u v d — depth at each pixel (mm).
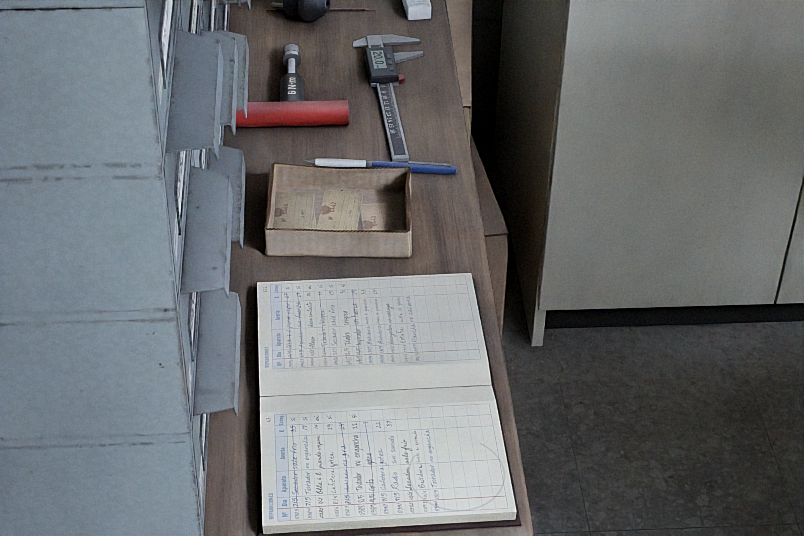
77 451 961
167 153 855
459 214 1374
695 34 2032
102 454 964
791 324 2467
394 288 1276
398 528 1087
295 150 1446
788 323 2469
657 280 2316
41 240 848
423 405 1168
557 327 2449
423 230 1355
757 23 2027
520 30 2445
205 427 1074
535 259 2347
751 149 2164
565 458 2233
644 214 2230
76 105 791
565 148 2142
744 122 2132
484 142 2846
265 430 1145
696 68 2068
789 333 2451
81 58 773
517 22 2477
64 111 793
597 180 2183
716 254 2289
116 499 992
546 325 2445
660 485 2195
